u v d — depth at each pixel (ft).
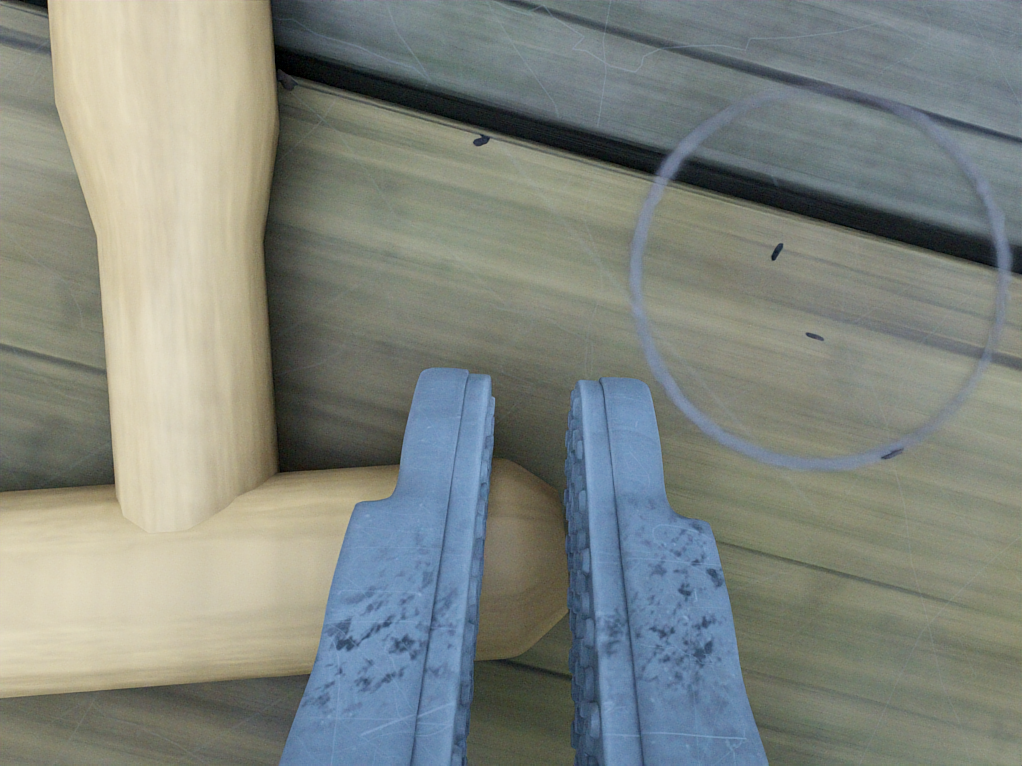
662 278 0.399
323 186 0.393
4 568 0.293
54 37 0.300
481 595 0.294
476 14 0.395
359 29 0.394
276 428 0.357
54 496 0.328
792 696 0.405
